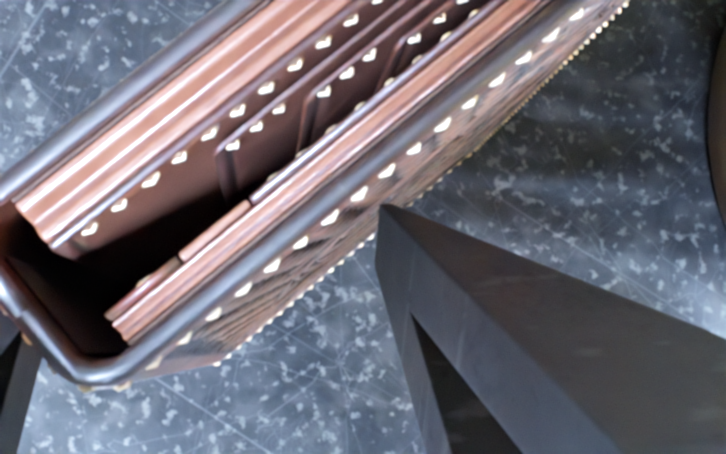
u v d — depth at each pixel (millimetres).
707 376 89
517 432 98
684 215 297
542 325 101
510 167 294
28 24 287
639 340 97
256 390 282
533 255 292
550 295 109
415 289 130
